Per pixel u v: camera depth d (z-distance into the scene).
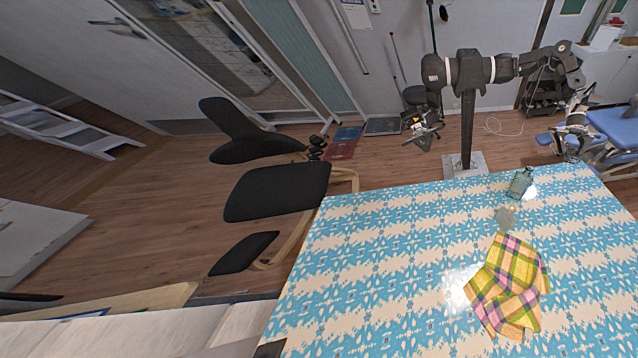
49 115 1.693
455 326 0.471
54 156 1.727
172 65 1.464
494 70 0.631
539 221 0.673
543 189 0.774
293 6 1.332
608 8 1.826
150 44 1.352
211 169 1.691
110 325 0.357
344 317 0.479
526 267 0.560
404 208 0.689
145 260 1.205
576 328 0.480
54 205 1.428
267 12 1.344
